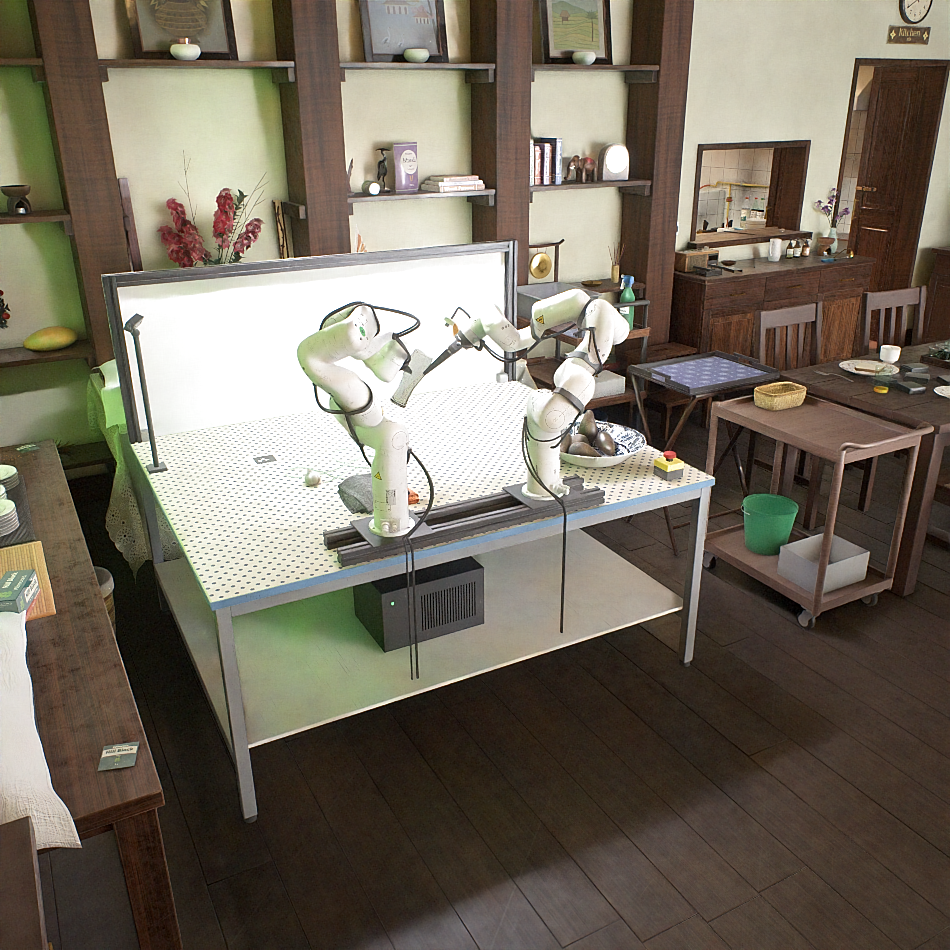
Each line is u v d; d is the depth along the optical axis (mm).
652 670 3110
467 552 2500
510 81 4511
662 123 5028
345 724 2857
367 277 3446
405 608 2798
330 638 2900
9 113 3783
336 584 2334
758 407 3531
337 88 4119
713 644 3255
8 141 3815
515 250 3664
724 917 2165
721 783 2590
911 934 2115
